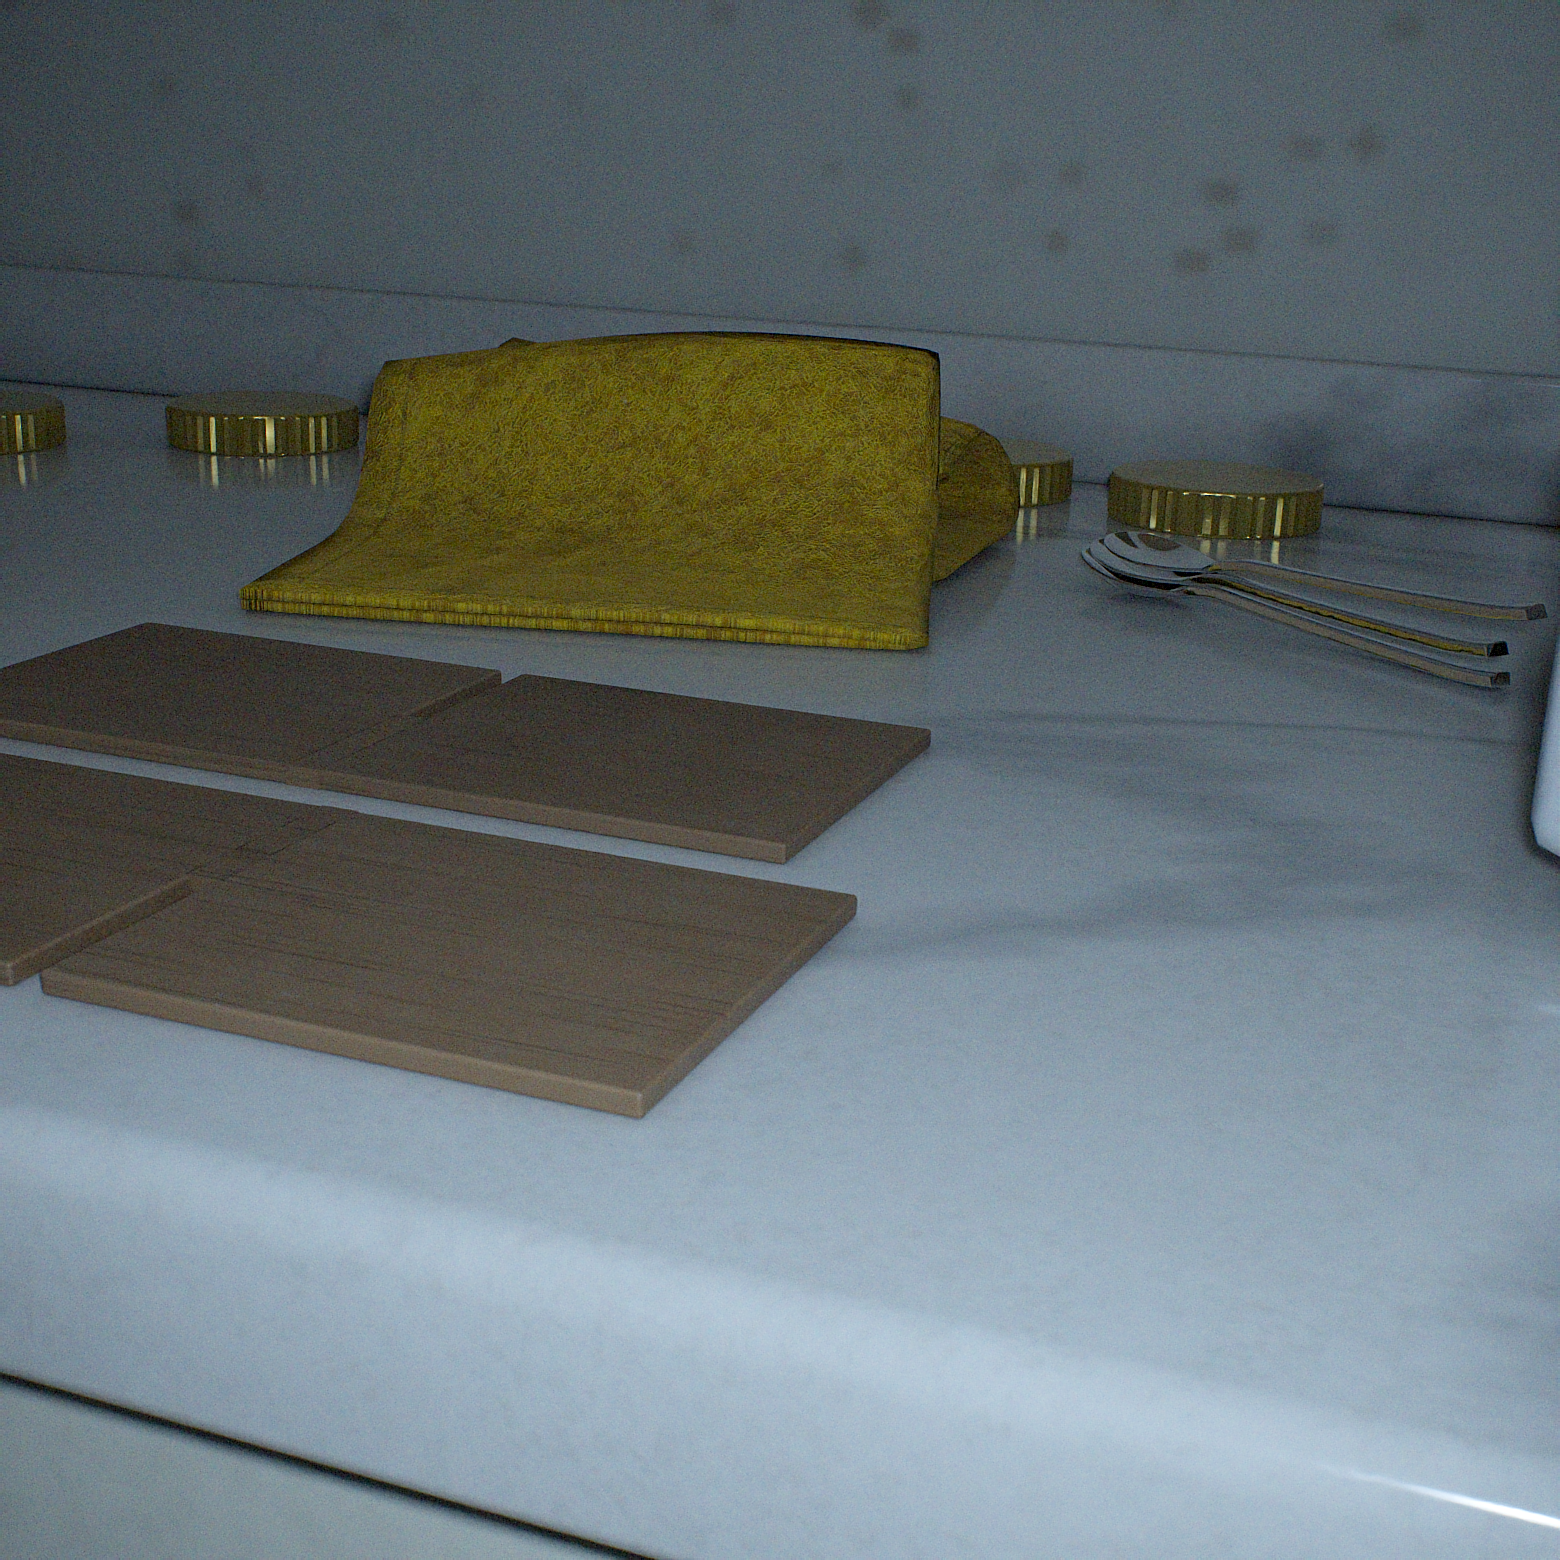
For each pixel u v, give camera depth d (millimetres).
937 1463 240
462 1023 306
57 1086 291
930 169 809
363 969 323
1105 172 786
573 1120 287
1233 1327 243
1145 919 367
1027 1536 238
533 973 324
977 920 364
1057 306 805
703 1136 284
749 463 627
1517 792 445
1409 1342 242
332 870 364
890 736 454
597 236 864
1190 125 771
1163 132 775
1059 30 779
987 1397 237
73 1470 316
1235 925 366
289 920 341
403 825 388
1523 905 380
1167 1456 230
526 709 464
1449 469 754
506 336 872
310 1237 266
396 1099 291
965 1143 285
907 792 430
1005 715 488
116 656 495
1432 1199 274
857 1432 243
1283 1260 258
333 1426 271
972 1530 241
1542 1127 295
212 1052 303
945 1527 242
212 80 909
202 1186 272
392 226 896
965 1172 277
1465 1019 330
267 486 736
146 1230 274
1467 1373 236
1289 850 404
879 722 464
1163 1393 232
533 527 625
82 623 541
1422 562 678
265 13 892
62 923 337
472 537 621
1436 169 745
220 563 614
